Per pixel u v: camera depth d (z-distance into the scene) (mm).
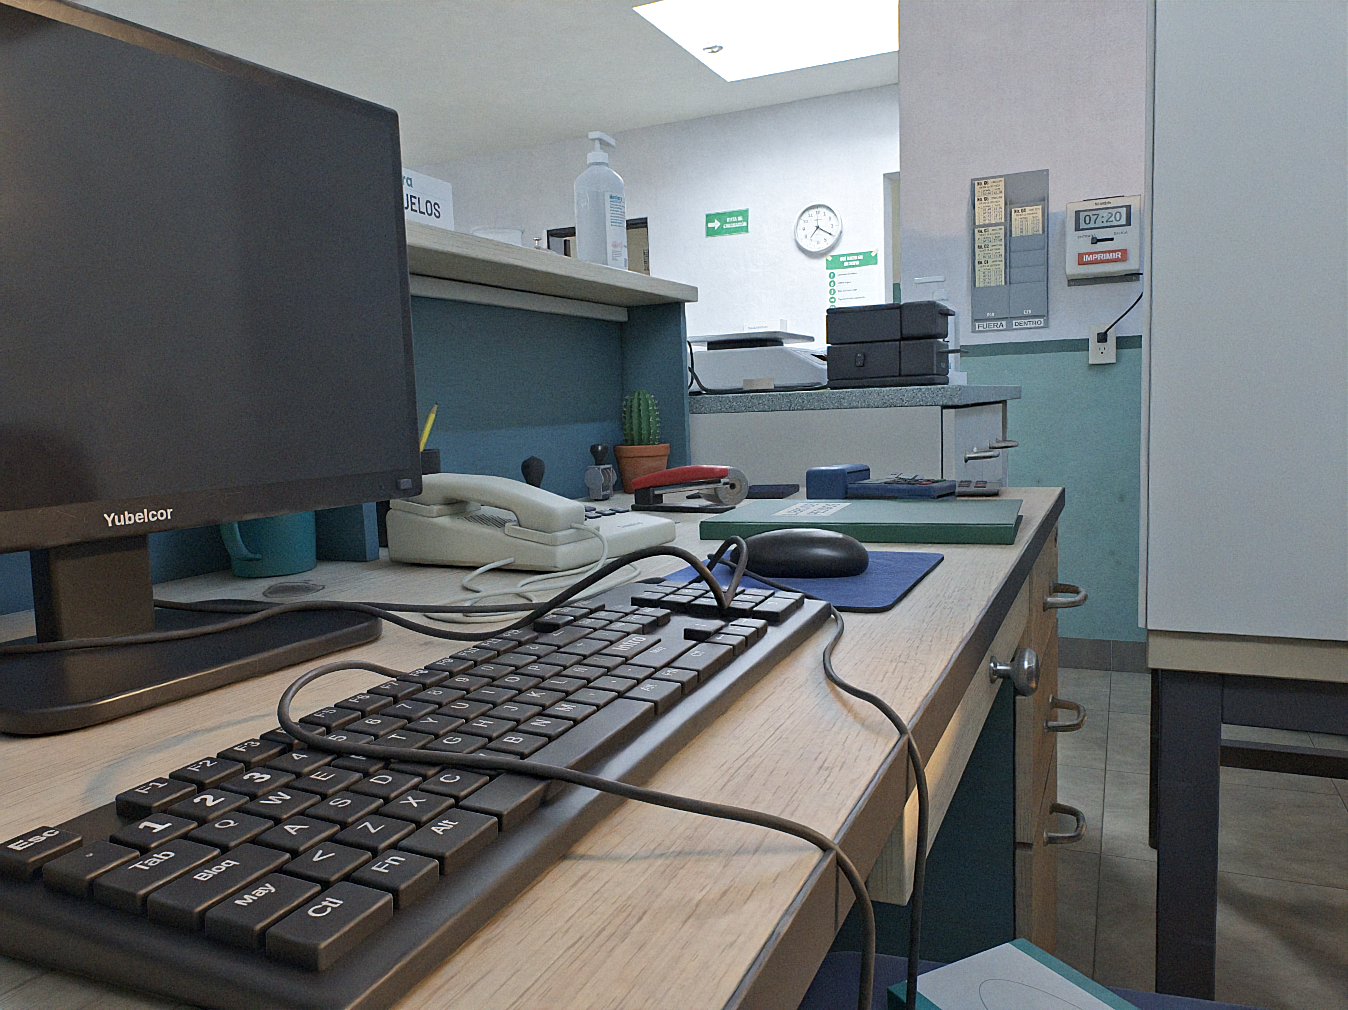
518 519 832
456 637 577
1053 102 2977
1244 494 696
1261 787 2164
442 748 340
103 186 530
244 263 607
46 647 541
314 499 660
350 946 230
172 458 568
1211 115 678
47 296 505
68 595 556
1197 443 705
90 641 546
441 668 435
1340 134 648
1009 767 1047
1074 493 3081
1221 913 1656
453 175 7087
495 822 286
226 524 814
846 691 443
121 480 542
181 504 575
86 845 266
